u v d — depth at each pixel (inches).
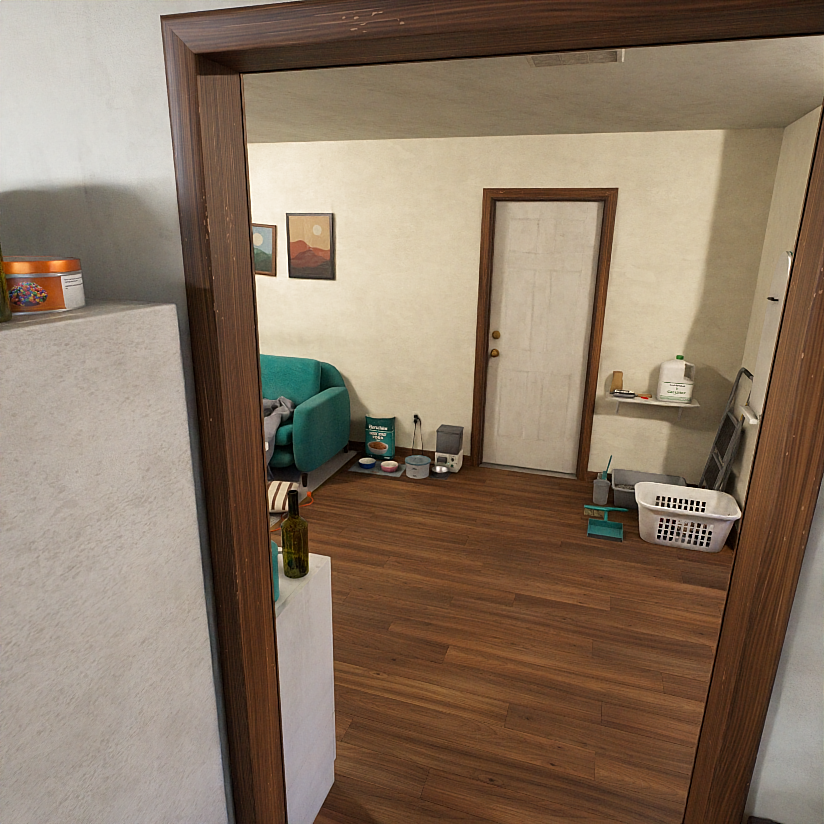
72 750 37.15
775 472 34.39
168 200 41.82
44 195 44.93
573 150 156.80
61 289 36.78
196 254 41.65
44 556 33.72
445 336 181.38
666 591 124.96
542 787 80.32
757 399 132.96
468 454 189.75
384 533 146.85
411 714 92.06
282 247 189.74
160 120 40.33
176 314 42.02
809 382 32.32
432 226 173.47
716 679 42.93
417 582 126.63
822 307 31.21
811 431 32.84
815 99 112.12
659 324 162.04
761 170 145.45
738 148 145.65
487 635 110.38
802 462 33.43
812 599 35.90
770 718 38.76
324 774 76.97
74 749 37.30
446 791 79.51
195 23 37.09
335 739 87.32
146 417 40.26
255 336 48.14
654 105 119.72
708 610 118.86
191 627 47.49
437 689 97.17
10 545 31.63
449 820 75.61
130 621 40.85
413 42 35.18
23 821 34.24
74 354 34.22
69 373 34.03
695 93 109.01
